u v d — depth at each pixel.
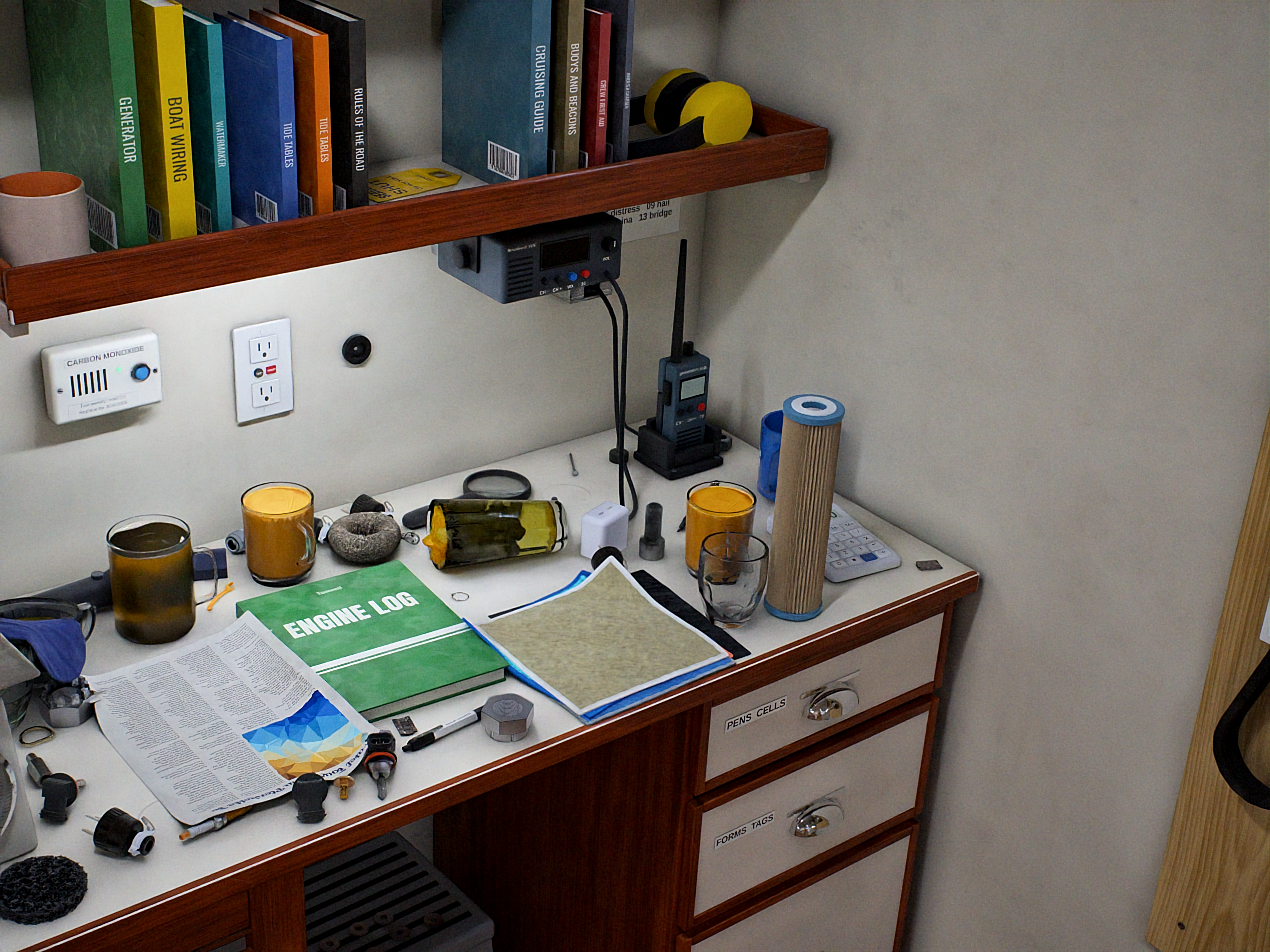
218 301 1.910
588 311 2.250
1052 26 1.794
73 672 1.696
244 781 1.622
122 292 1.577
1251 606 1.755
